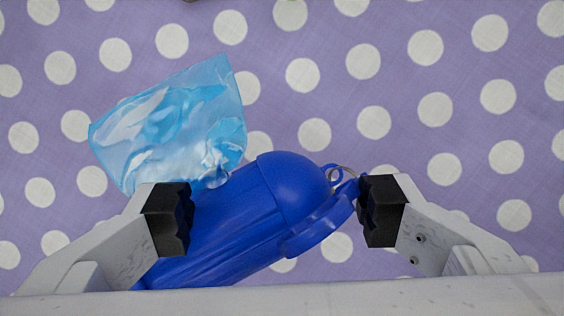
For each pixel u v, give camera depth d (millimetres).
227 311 50
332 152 209
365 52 200
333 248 217
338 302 51
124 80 210
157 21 204
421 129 204
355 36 199
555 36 194
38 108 215
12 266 230
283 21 200
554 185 204
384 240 94
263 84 206
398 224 91
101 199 221
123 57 208
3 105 216
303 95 205
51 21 208
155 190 94
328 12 198
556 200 205
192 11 203
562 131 200
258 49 203
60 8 206
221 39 204
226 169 116
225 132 123
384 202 87
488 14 194
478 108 201
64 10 207
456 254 69
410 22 197
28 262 229
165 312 50
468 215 209
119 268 82
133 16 205
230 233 101
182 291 55
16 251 229
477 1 193
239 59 205
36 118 216
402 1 196
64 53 210
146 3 203
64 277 66
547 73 196
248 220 101
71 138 217
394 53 199
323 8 198
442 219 79
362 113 205
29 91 214
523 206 207
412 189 91
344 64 202
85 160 218
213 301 52
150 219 86
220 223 102
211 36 204
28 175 221
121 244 80
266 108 208
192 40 205
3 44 211
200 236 102
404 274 216
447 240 78
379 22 198
